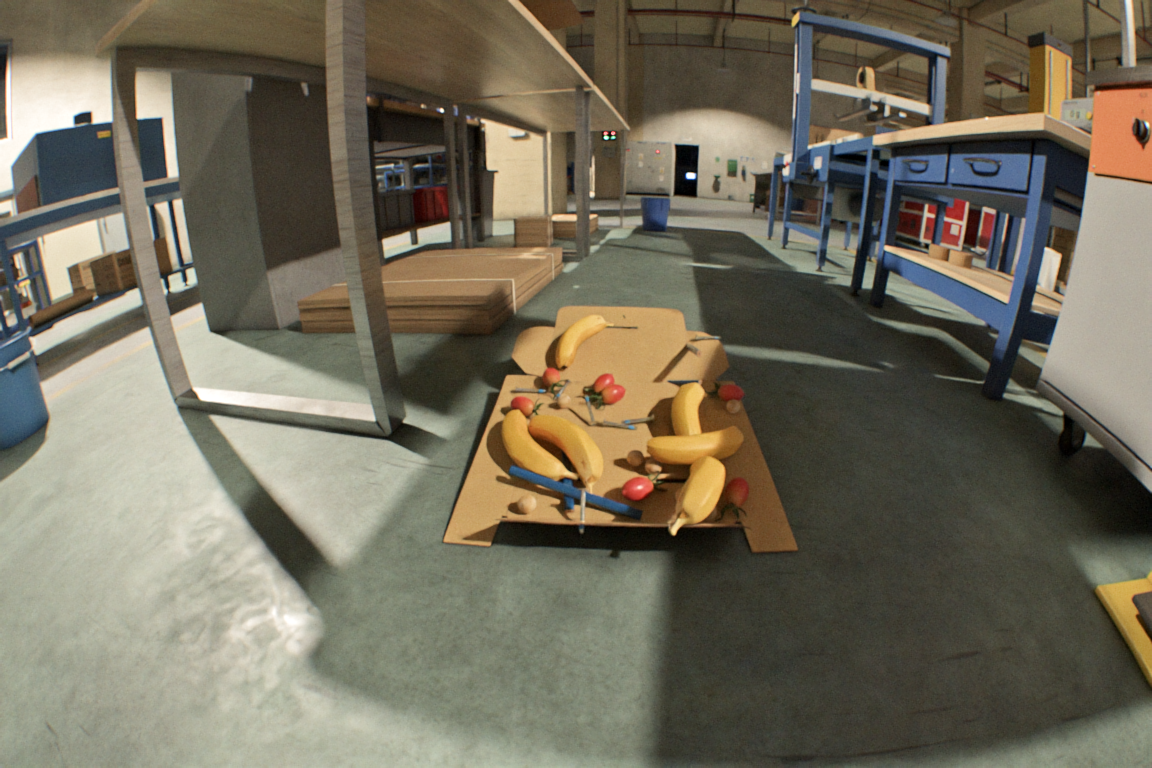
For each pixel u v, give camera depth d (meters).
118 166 0.516
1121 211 0.374
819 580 0.434
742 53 12.901
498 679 0.345
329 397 0.821
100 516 0.456
